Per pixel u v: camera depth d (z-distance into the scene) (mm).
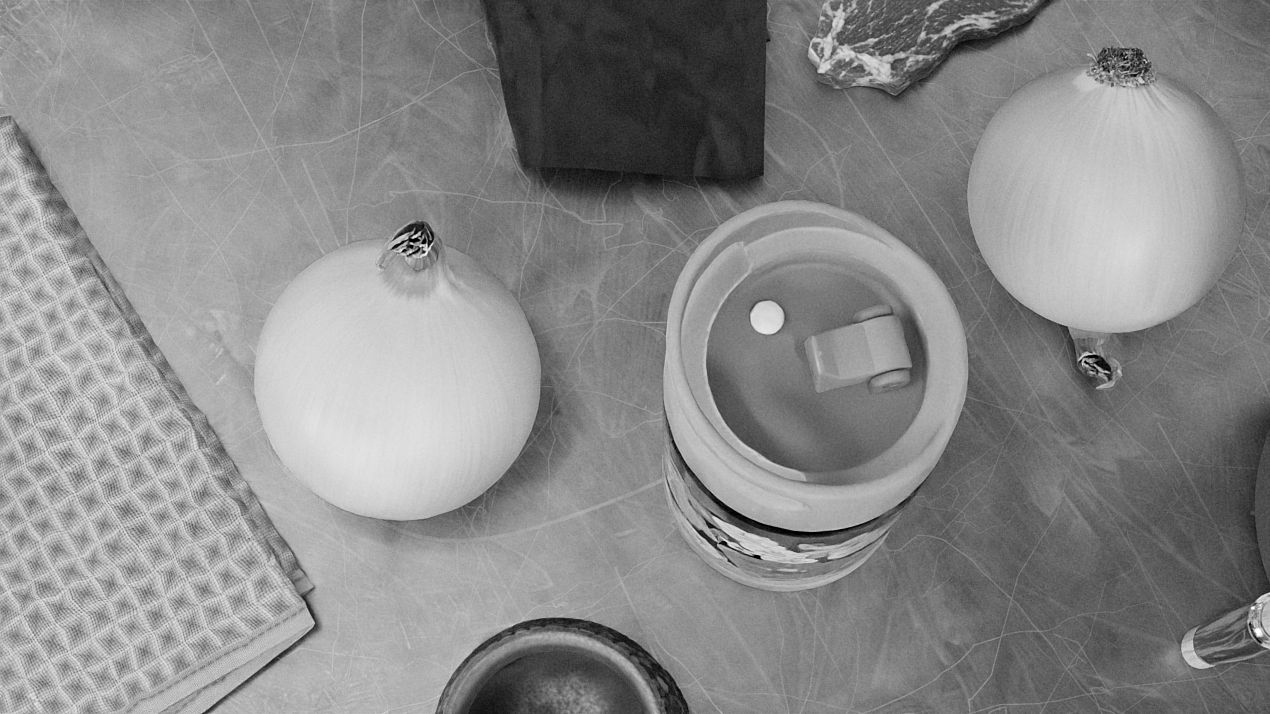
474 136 647
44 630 607
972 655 610
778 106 647
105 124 650
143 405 621
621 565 618
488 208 642
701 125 630
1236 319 630
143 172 646
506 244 639
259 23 656
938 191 641
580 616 615
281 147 647
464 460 566
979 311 632
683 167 631
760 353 483
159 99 651
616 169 628
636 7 632
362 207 643
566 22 628
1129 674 608
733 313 485
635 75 627
